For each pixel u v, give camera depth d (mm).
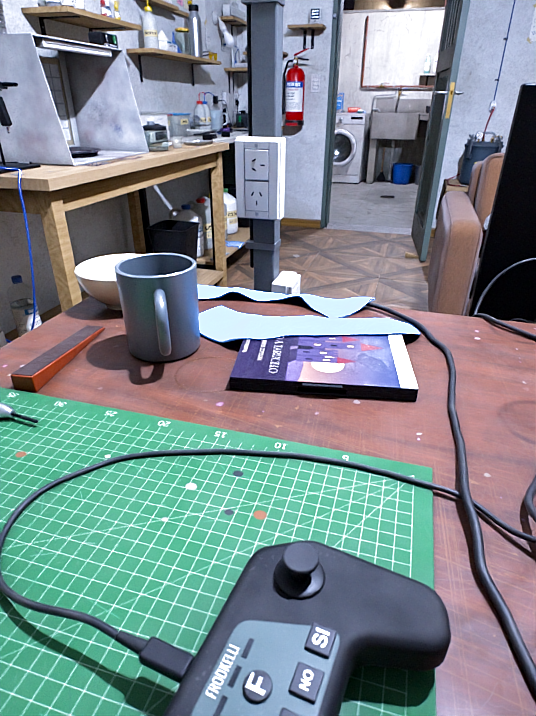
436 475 339
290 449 358
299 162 3948
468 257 1732
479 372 470
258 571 229
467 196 2243
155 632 234
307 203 4087
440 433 383
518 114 636
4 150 1444
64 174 1256
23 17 1748
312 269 3126
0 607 245
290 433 381
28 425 382
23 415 394
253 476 332
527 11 3111
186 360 487
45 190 1198
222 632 202
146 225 2683
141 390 436
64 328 552
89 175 1331
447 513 308
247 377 430
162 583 258
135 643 207
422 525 295
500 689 216
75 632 234
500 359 494
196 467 340
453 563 275
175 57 2584
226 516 300
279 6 686
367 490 321
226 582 259
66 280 1348
